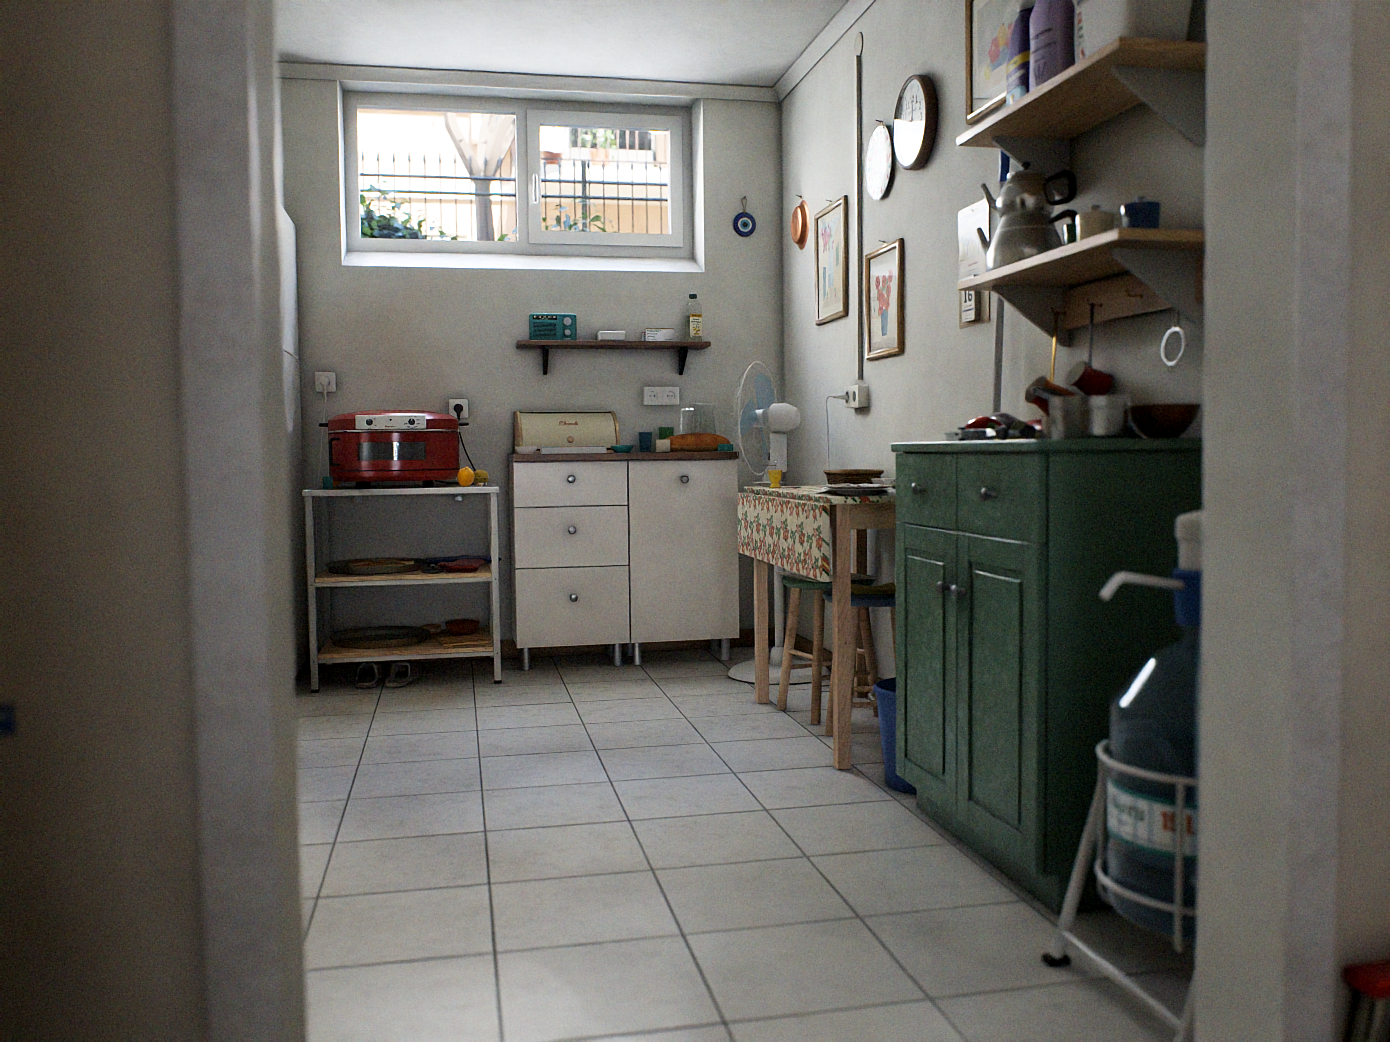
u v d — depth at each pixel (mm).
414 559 4645
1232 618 1485
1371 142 1378
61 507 1105
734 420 5080
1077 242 2233
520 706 3983
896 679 2789
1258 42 1408
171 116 1107
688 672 4557
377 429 4251
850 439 4267
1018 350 2981
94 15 1088
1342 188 1360
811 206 4660
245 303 1118
